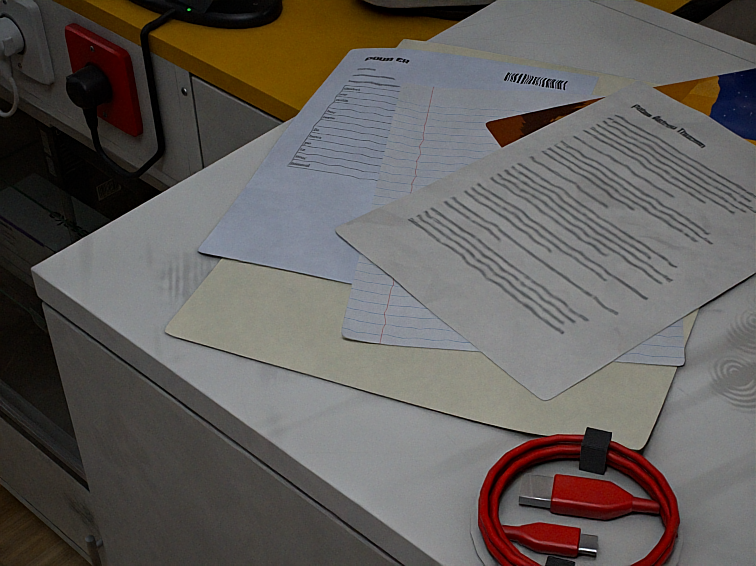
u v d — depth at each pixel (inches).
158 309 23.72
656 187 25.86
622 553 19.18
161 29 42.32
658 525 19.55
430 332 22.92
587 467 20.32
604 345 22.51
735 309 23.26
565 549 19.01
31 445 71.38
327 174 26.61
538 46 30.37
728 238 24.62
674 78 29.14
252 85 39.56
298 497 21.49
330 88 29.28
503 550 18.71
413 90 28.78
